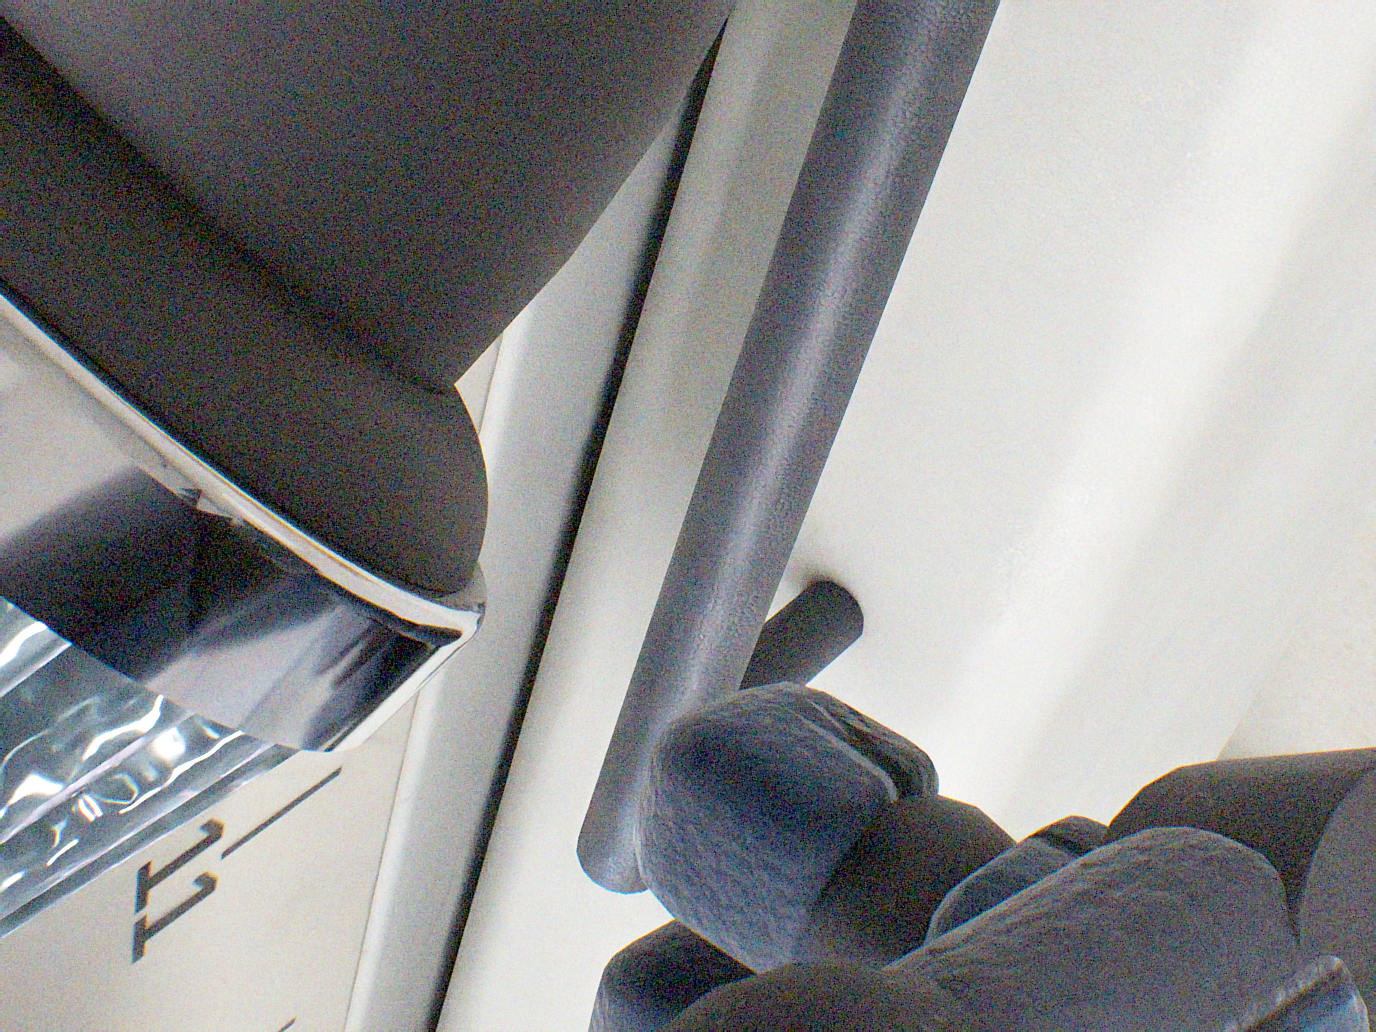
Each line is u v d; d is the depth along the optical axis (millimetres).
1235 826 103
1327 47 227
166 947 322
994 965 93
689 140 316
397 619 99
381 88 94
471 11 95
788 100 268
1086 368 257
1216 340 252
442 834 393
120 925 305
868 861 134
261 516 88
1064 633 281
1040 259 254
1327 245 262
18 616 86
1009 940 95
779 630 284
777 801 136
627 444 310
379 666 101
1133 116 240
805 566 296
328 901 366
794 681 281
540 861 360
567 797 348
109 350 83
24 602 83
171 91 89
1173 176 240
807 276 215
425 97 95
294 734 99
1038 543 272
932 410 273
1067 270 253
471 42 96
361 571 96
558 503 351
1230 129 235
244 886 333
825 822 135
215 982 345
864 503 285
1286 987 94
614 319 329
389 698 106
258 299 91
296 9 90
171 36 88
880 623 292
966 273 262
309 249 95
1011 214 255
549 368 320
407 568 102
